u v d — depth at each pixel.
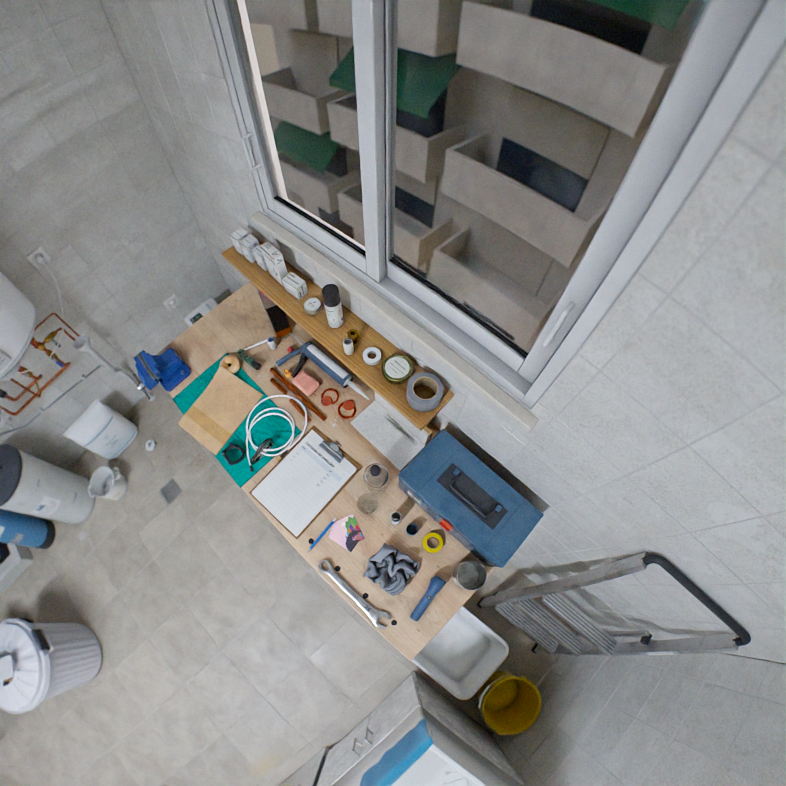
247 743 1.434
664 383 0.487
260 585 1.825
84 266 1.462
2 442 1.552
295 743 1.450
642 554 0.814
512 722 1.380
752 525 0.487
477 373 0.860
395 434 1.267
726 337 0.365
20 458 1.436
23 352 1.098
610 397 0.598
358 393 1.356
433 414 1.008
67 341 1.611
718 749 0.575
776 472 0.400
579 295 0.553
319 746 1.448
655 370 0.487
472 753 0.991
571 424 0.734
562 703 1.291
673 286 0.385
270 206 1.063
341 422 1.307
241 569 1.858
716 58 0.214
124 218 1.480
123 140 1.231
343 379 1.324
